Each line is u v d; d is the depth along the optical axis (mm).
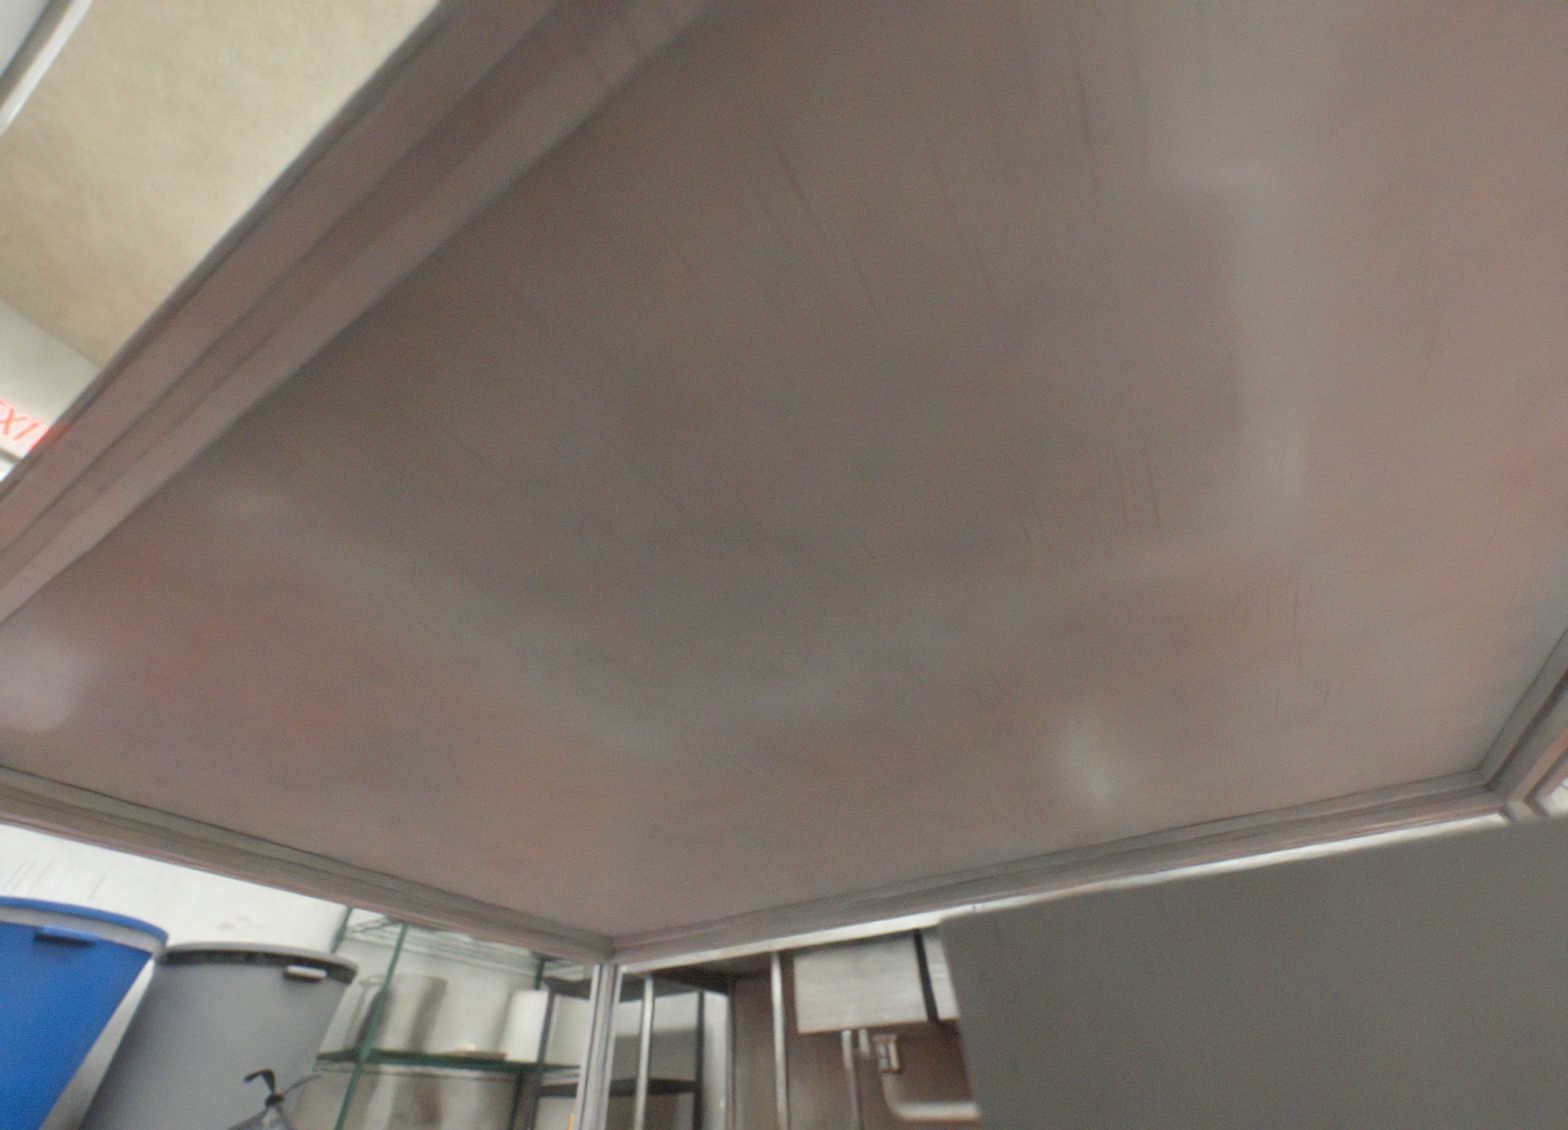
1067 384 385
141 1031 1704
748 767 771
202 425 339
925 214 311
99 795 779
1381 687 666
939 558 499
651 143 286
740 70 268
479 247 318
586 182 297
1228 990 266
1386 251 330
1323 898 267
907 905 1112
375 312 341
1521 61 272
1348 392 394
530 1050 2701
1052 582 524
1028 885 1030
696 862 1030
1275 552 503
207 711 643
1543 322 362
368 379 371
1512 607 566
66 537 397
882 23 257
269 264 278
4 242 2146
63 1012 1476
